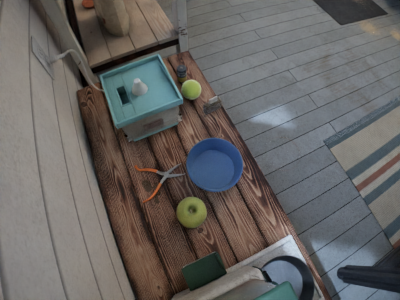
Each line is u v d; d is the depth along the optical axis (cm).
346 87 113.2
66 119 59.8
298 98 109.9
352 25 136.7
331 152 97.4
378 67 120.3
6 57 36.3
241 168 60.9
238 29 131.6
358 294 72.5
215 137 71.1
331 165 94.8
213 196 63.4
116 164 67.7
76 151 58.4
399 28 138.6
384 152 96.5
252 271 40.3
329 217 85.5
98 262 43.2
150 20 98.8
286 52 123.5
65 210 39.4
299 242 57.6
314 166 94.8
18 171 29.6
